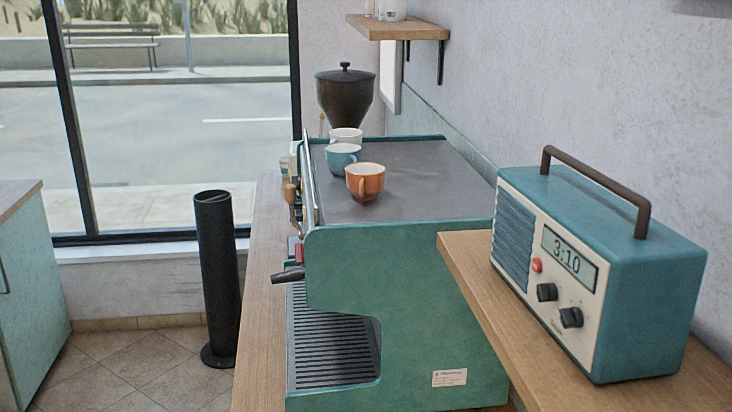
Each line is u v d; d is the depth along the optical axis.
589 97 0.911
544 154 0.753
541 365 0.636
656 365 0.602
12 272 2.345
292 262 1.673
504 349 0.668
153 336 3.054
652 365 0.601
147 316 3.094
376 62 2.749
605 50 0.859
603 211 0.649
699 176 0.674
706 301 0.672
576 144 0.959
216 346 2.824
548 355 0.652
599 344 0.582
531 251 0.706
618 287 0.553
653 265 0.552
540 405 0.579
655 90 0.747
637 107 0.787
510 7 1.211
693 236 0.689
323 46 2.692
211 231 2.586
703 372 0.625
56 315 2.753
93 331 3.088
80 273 2.963
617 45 0.828
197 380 2.729
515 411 1.255
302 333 1.364
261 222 2.187
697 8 0.665
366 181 1.127
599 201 0.677
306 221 1.182
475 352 1.159
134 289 3.034
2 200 2.390
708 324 0.670
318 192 1.211
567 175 0.762
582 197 0.689
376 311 1.094
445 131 1.729
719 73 0.635
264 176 2.670
